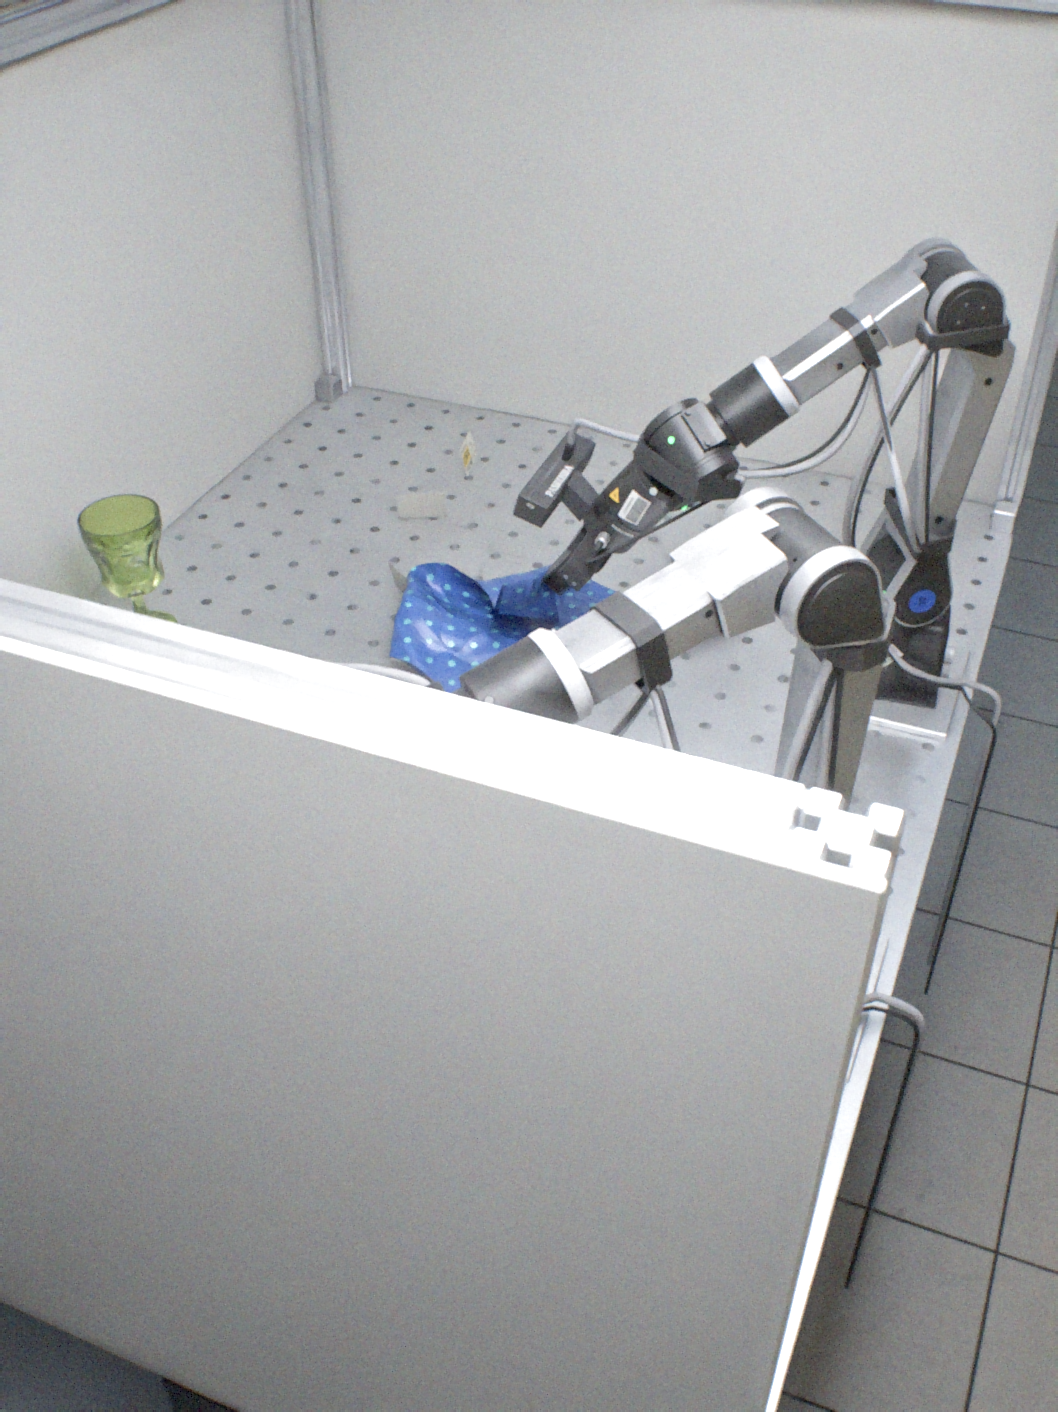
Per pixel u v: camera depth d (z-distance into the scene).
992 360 1.167
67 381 1.426
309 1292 0.699
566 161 1.631
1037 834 2.509
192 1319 0.791
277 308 1.768
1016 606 3.069
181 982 0.559
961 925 2.341
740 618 0.798
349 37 1.641
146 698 0.456
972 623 1.492
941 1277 1.850
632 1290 0.568
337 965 0.507
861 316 1.139
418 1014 0.505
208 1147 0.643
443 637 1.426
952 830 2.520
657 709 0.803
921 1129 2.031
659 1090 0.476
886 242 1.542
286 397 1.842
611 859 0.415
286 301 1.784
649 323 1.716
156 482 1.616
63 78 1.310
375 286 1.838
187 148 1.515
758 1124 0.465
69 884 0.548
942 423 1.220
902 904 1.176
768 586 0.793
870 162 1.496
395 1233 0.620
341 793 0.446
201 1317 0.783
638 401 1.788
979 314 1.115
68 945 0.578
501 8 1.550
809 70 1.463
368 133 1.708
